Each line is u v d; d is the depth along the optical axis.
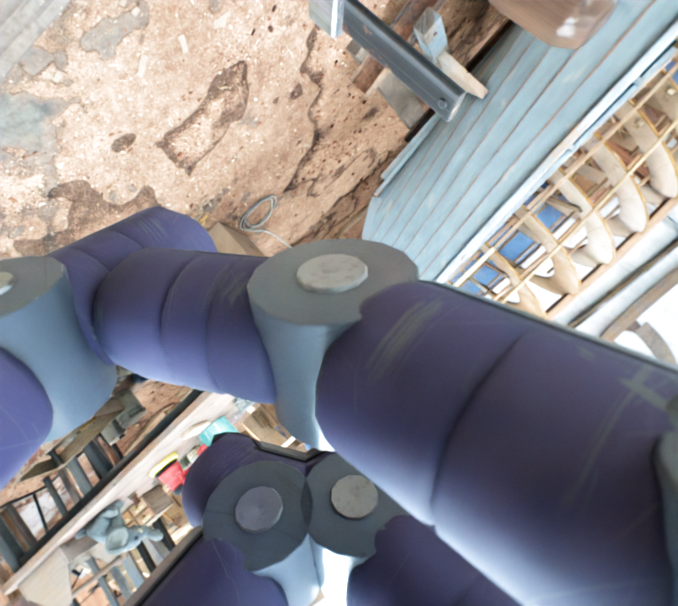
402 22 1.855
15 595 3.336
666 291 6.354
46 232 1.501
